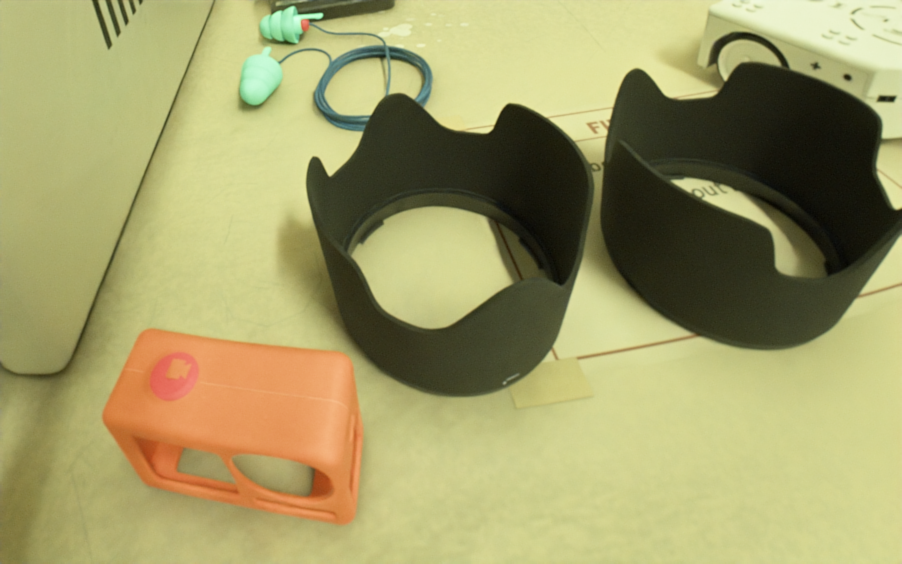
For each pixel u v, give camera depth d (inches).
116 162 10.16
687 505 5.19
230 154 12.32
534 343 6.30
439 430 6.47
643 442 5.88
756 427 5.71
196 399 5.60
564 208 7.63
